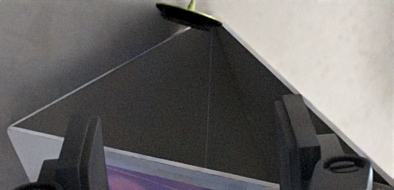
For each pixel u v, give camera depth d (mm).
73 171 225
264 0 435
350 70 468
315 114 320
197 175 313
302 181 226
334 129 307
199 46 422
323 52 458
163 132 423
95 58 401
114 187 347
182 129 427
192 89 425
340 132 304
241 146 445
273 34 442
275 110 257
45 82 393
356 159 222
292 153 226
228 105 436
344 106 471
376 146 487
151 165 329
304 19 448
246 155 447
